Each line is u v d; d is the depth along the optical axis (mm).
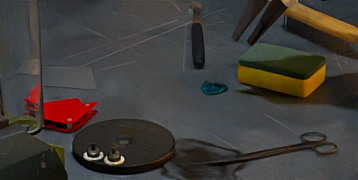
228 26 1493
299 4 1477
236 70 1353
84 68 1344
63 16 1513
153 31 1469
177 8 1554
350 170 1122
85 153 1117
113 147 1102
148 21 1503
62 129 1186
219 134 1190
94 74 1332
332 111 1251
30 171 614
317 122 1223
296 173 1113
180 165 1121
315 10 1459
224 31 1475
